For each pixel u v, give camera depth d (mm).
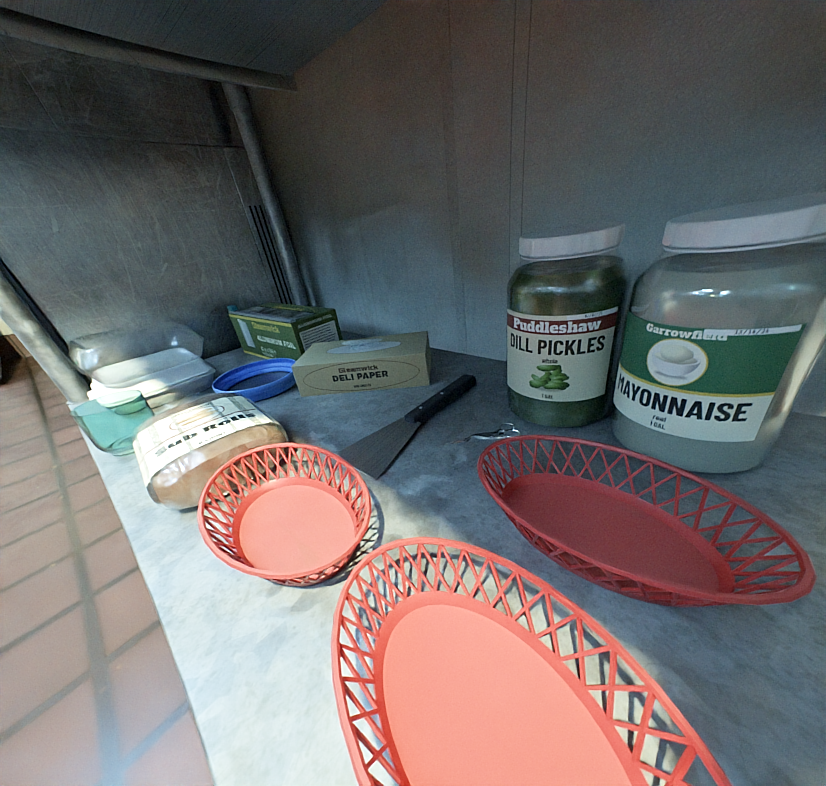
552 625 254
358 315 1144
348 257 1050
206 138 986
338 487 432
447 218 763
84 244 875
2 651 589
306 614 318
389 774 213
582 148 555
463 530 373
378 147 810
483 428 535
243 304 1142
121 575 672
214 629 320
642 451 426
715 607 284
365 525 326
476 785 217
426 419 572
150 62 550
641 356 388
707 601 255
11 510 902
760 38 424
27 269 829
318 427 606
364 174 871
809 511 350
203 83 961
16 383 1820
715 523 347
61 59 808
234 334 1145
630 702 241
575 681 244
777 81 426
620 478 410
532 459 458
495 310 779
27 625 619
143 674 517
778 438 439
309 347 788
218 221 1043
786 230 296
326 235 1077
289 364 857
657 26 465
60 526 821
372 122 793
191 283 1032
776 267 309
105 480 555
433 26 633
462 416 574
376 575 341
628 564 317
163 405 784
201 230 1020
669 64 469
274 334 879
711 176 480
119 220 904
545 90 559
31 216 817
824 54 405
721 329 325
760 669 252
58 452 1130
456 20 606
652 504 357
